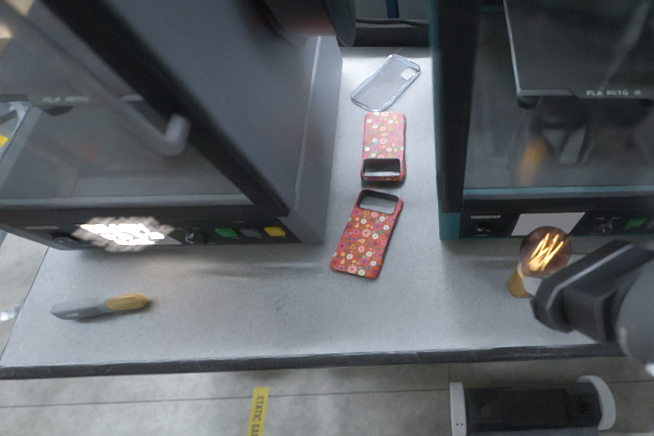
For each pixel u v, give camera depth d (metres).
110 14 0.149
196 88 0.197
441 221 0.359
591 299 0.200
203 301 0.390
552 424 0.897
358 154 0.471
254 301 0.391
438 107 0.201
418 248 0.420
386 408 1.082
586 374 1.133
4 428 1.040
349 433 1.054
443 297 0.397
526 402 0.915
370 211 0.423
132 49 0.160
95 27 0.149
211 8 0.217
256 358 0.368
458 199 0.300
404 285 0.402
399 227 0.430
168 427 1.050
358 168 0.462
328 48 0.445
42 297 0.388
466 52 0.167
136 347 0.370
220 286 0.397
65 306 0.358
